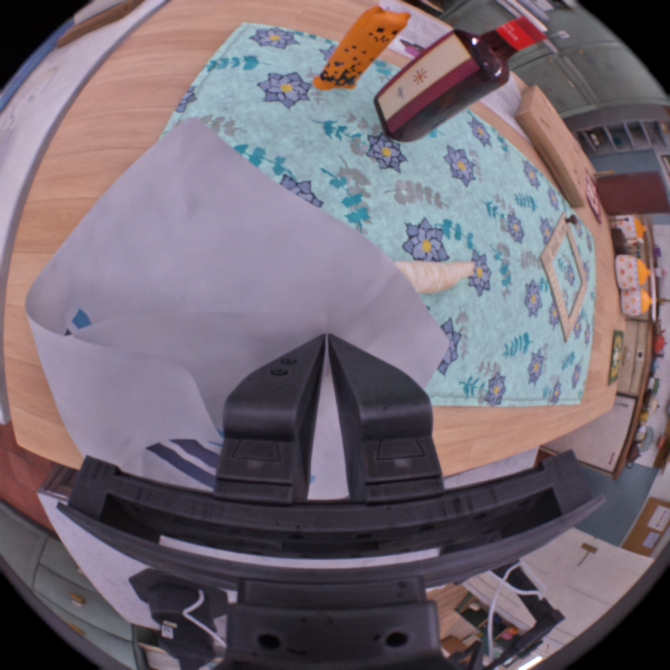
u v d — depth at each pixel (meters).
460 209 0.240
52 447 0.129
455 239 0.240
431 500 0.057
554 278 0.307
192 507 0.054
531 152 0.298
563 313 0.324
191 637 0.205
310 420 0.110
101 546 0.258
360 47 0.125
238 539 0.067
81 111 0.107
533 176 0.293
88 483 0.051
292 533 0.053
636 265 0.417
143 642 0.322
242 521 0.053
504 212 0.266
